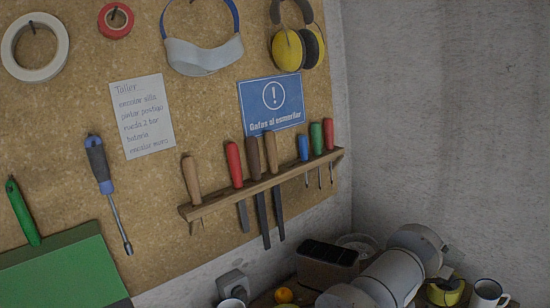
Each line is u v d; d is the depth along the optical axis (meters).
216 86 0.594
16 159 0.385
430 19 0.603
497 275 0.612
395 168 0.826
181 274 0.622
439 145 0.690
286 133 0.736
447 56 0.602
